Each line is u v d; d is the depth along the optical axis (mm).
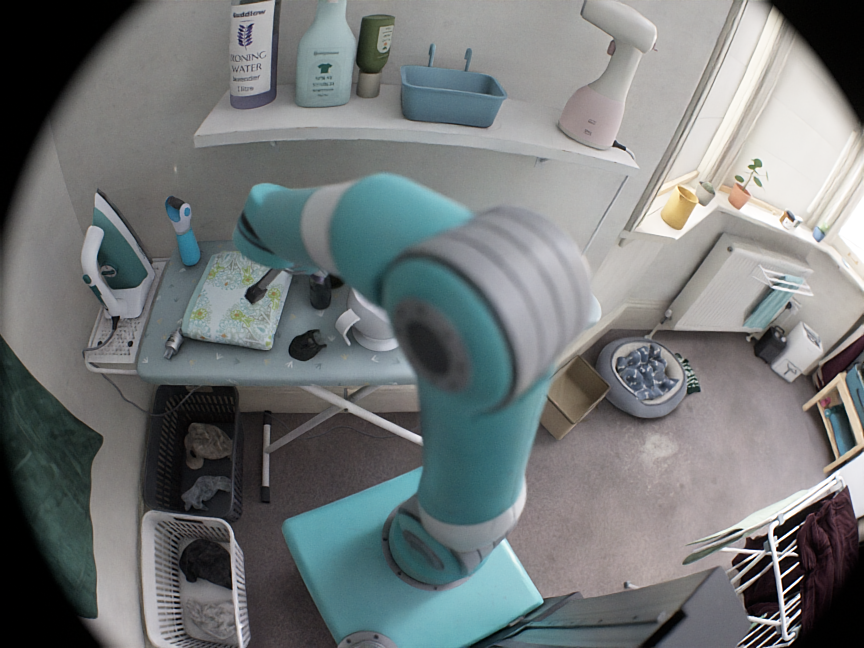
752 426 1942
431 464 290
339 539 536
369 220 219
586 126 612
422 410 258
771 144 1228
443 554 378
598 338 2031
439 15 550
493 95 594
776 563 689
